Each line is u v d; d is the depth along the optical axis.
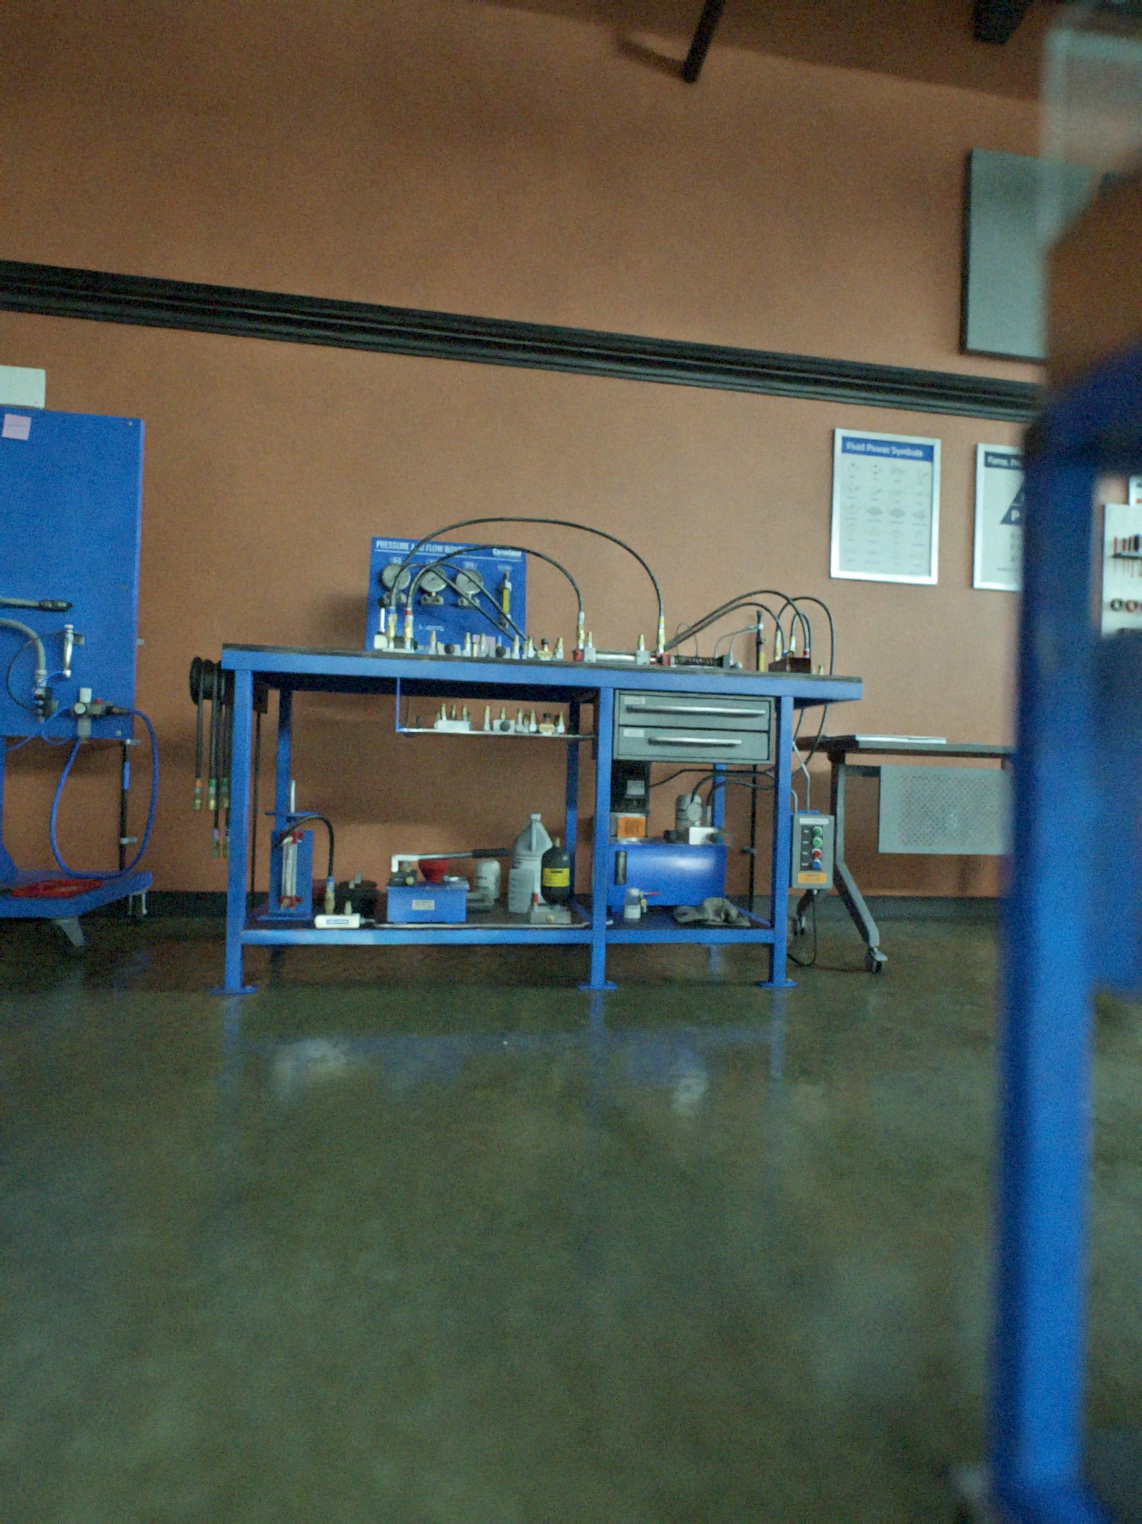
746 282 3.452
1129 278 0.461
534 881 2.625
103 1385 0.777
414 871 2.282
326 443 3.174
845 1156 1.296
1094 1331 0.898
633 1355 0.839
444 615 2.705
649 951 2.742
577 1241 1.039
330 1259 0.985
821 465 3.504
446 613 2.708
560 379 3.323
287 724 2.662
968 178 3.591
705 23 3.142
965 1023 2.033
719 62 3.434
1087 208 0.496
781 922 2.341
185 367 3.092
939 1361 0.844
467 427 3.262
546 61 3.316
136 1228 1.037
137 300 3.017
